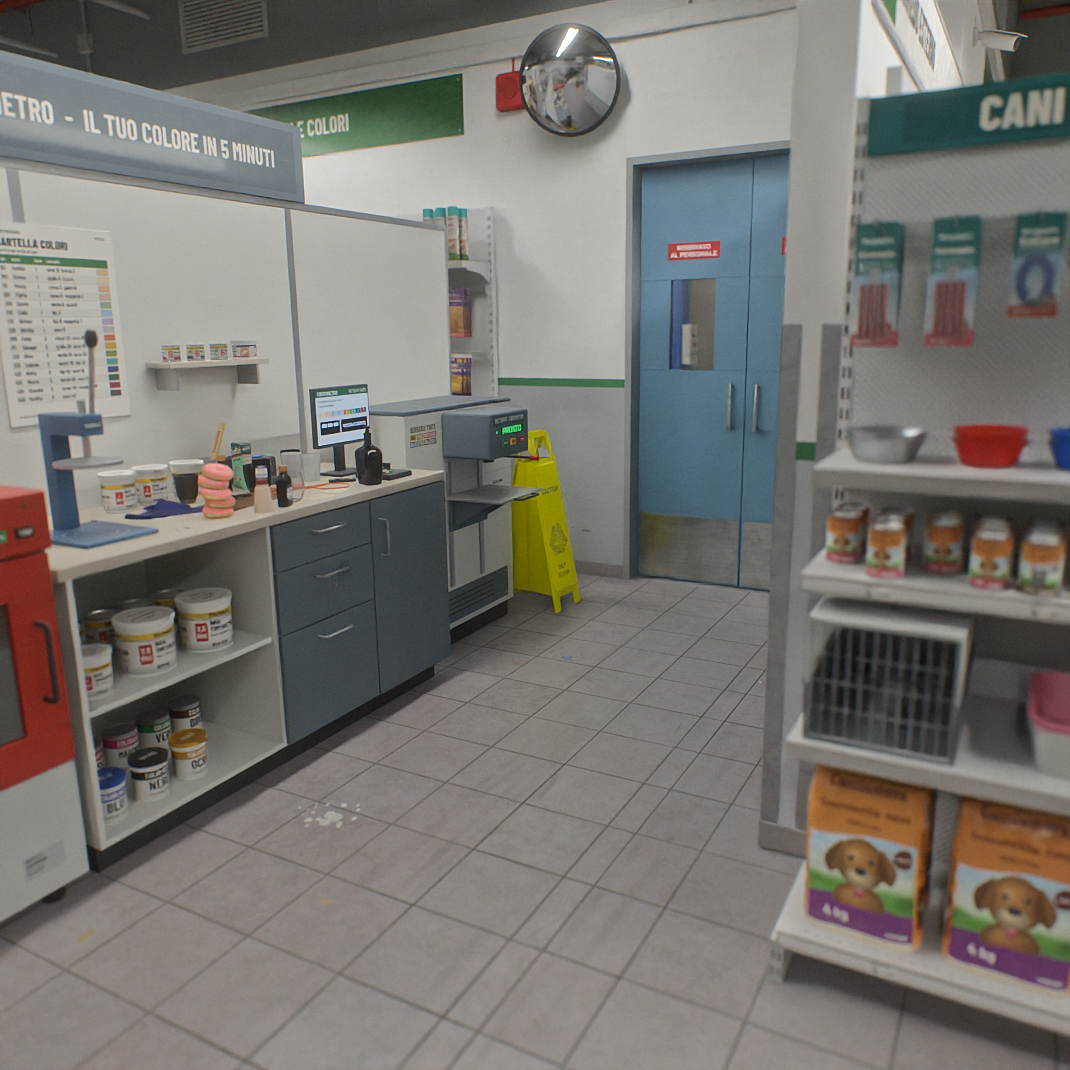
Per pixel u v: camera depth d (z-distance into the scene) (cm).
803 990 209.7
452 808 291.6
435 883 252.6
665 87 481.4
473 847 269.6
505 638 450.1
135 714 332.7
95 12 668.5
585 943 226.9
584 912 238.9
